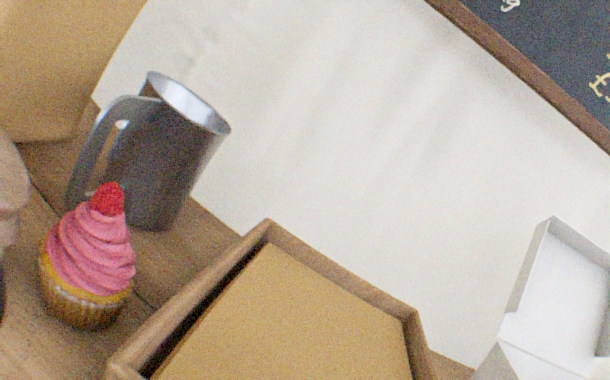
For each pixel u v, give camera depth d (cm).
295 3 45.2
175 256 22.3
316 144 45.7
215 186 41.1
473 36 47.8
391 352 29.3
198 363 12.9
